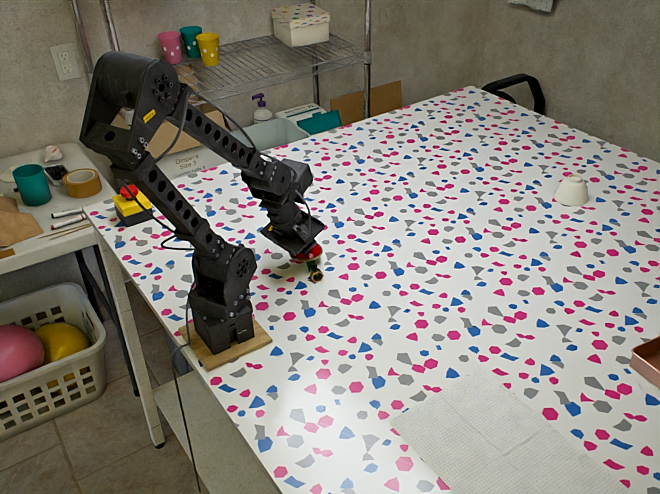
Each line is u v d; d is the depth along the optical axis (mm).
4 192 2048
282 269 1427
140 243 1520
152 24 2315
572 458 1024
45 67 2195
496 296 1337
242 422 1091
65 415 2277
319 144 1910
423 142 1904
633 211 1580
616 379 1153
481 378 1158
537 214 1580
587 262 1423
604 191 1657
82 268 2447
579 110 2894
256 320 1294
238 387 1153
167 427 2220
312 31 2426
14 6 2069
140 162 909
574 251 1456
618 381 1149
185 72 2365
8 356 2057
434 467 1014
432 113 2063
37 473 2095
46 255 1819
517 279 1381
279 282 1390
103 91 879
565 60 2871
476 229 1535
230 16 2455
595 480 994
